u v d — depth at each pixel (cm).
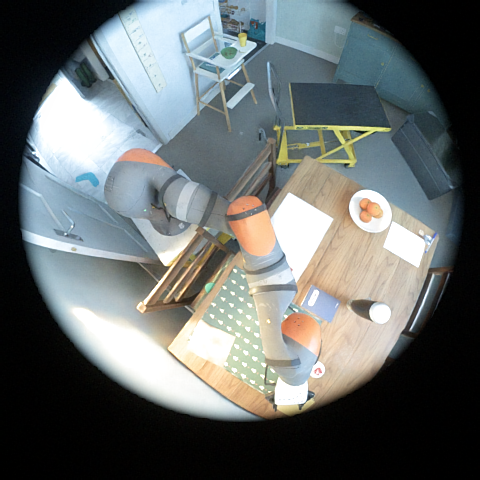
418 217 164.1
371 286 82.6
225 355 76.7
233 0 256.9
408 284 81.0
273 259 52.7
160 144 213.7
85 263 97.3
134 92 147.9
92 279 89.5
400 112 209.9
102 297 82.9
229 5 265.3
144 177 60.9
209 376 74.1
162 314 109.7
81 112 249.7
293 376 42.9
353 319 78.4
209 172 196.3
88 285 82.6
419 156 166.8
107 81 270.5
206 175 195.3
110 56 115.9
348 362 71.9
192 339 79.8
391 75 180.5
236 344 78.5
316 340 47.1
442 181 148.1
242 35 150.8
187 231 95.8
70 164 215.8
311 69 244.1
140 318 90.2
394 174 181.5
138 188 60.1
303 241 92.5
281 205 99.9
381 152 191.5
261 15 257.5
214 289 87.5
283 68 247.6
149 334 83.3
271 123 213.7
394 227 91.0
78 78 270.7
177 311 127.6
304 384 50.2
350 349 73.9
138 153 63.1
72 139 231.3
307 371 46.4
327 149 196.7
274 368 45.4
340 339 75.9
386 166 185.3
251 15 265.7
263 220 52.9
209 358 76.6
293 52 260.4
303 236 93.4
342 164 189.3
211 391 71.7
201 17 155.2
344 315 79.4
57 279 68.2
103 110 245.3
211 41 170.7
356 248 89.4
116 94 255.3
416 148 168.3
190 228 96.3
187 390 63.8
